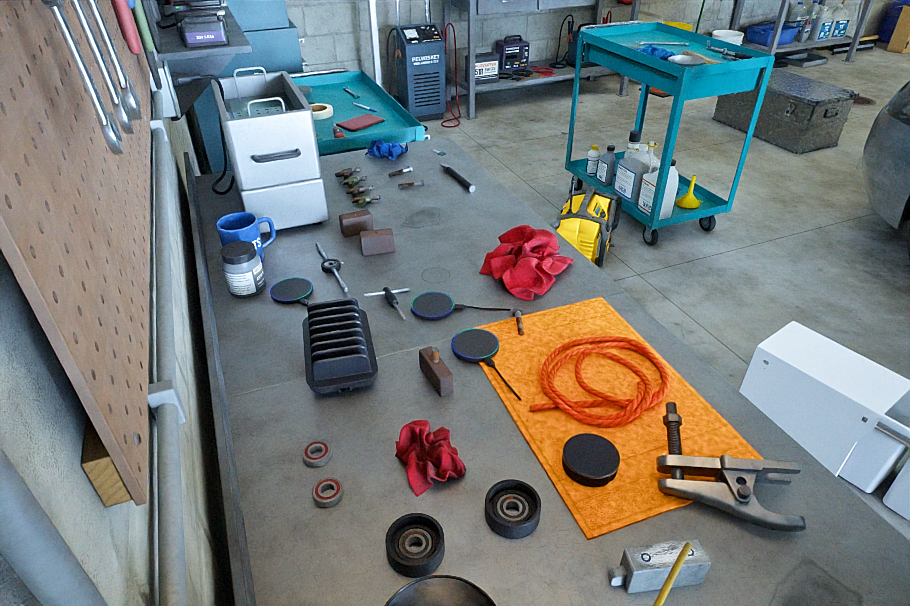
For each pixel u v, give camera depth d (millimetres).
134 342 436
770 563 703
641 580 661
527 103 4893
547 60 5137
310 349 945
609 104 4844
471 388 948
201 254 1162
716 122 4469
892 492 1741
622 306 1120
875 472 1759
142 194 657
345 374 931
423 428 826
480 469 819
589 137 4254
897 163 2632
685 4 5430
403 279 1204
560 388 940
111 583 336
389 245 1278
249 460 837
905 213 2676
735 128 4352
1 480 198
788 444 848
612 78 5445
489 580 691
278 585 689
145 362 457
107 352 357
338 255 1283
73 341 300
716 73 2527
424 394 938
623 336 1041
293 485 802
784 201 3401
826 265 2851
